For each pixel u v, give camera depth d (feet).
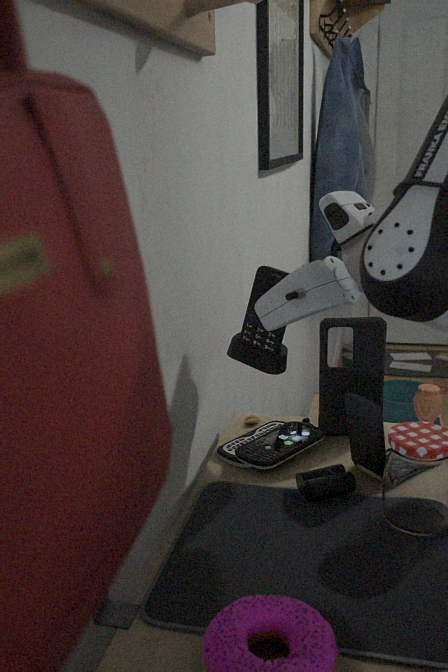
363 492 2.460
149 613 1.849
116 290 0.820
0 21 0.700
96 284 0.747
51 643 0.626
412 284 1.757
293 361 6.078
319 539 2.163
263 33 3.762
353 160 6.592
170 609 1.862
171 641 1.759
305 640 1.594
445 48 11.584
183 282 2.545
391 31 11.674
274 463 2.593
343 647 1.704
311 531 2.208
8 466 0.557
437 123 1.878
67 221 0.712
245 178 3.622
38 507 0.598
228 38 3.109
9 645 0.557
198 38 2.410
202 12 2.449
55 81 0.789
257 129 3.909
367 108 7.785
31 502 0.587
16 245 0.597
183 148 2.478
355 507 2.341
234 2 2.224
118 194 0.908
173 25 2.124
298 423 2.927
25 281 0.600
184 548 2.138
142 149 2.056
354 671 1.641
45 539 0.610
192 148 2.594
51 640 0.626
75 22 1.583
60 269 0.676
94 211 0.767
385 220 1.868
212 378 3.062
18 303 0.592
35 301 0.619
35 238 0.632
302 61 5.408
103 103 1.759
